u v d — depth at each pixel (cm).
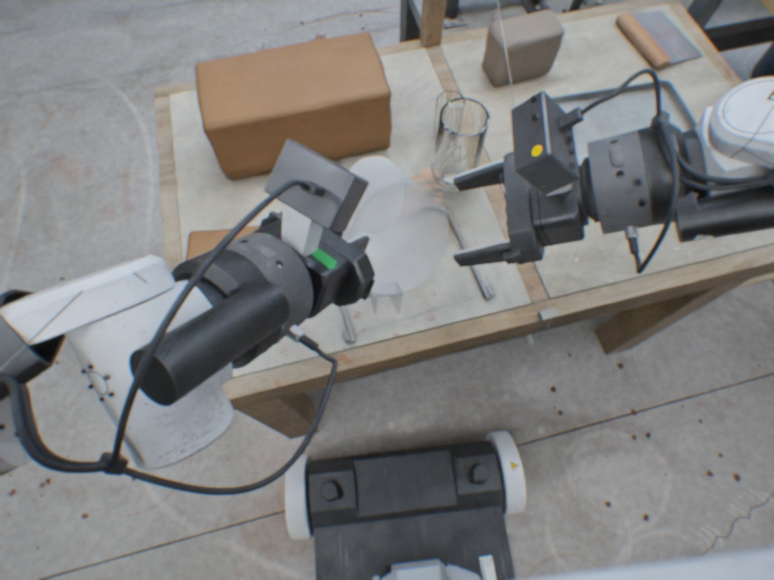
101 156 177.1
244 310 27.8
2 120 184.6
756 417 136.7
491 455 112.5
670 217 35.1
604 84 91.7
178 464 131.4
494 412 137.3
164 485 28.1
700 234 37.4
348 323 70.1
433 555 107.4
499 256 46.0
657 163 37.7
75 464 25.4
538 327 74.8
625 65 93.9
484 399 138.9
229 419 30.2
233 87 72.6
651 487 128.9
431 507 109.6
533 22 84.5
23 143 179.7
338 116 73.9
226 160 76.4
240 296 28.7
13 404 23.2
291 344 69.6
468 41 96.8
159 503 127.3
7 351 23.3
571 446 133.4
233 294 30.5
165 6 213.0
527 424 135.9
